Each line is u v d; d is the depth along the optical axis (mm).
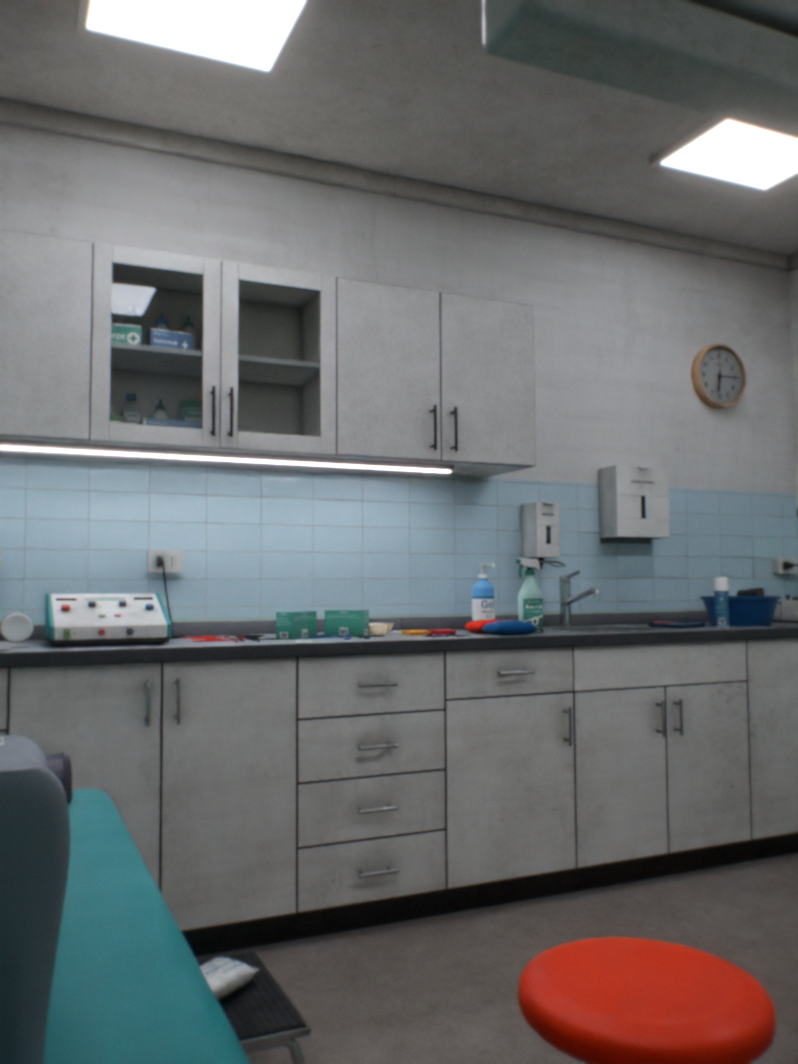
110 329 2752
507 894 2998
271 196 3352
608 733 3130
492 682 2953
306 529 3330
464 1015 2212
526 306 3381
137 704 2490
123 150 3137
